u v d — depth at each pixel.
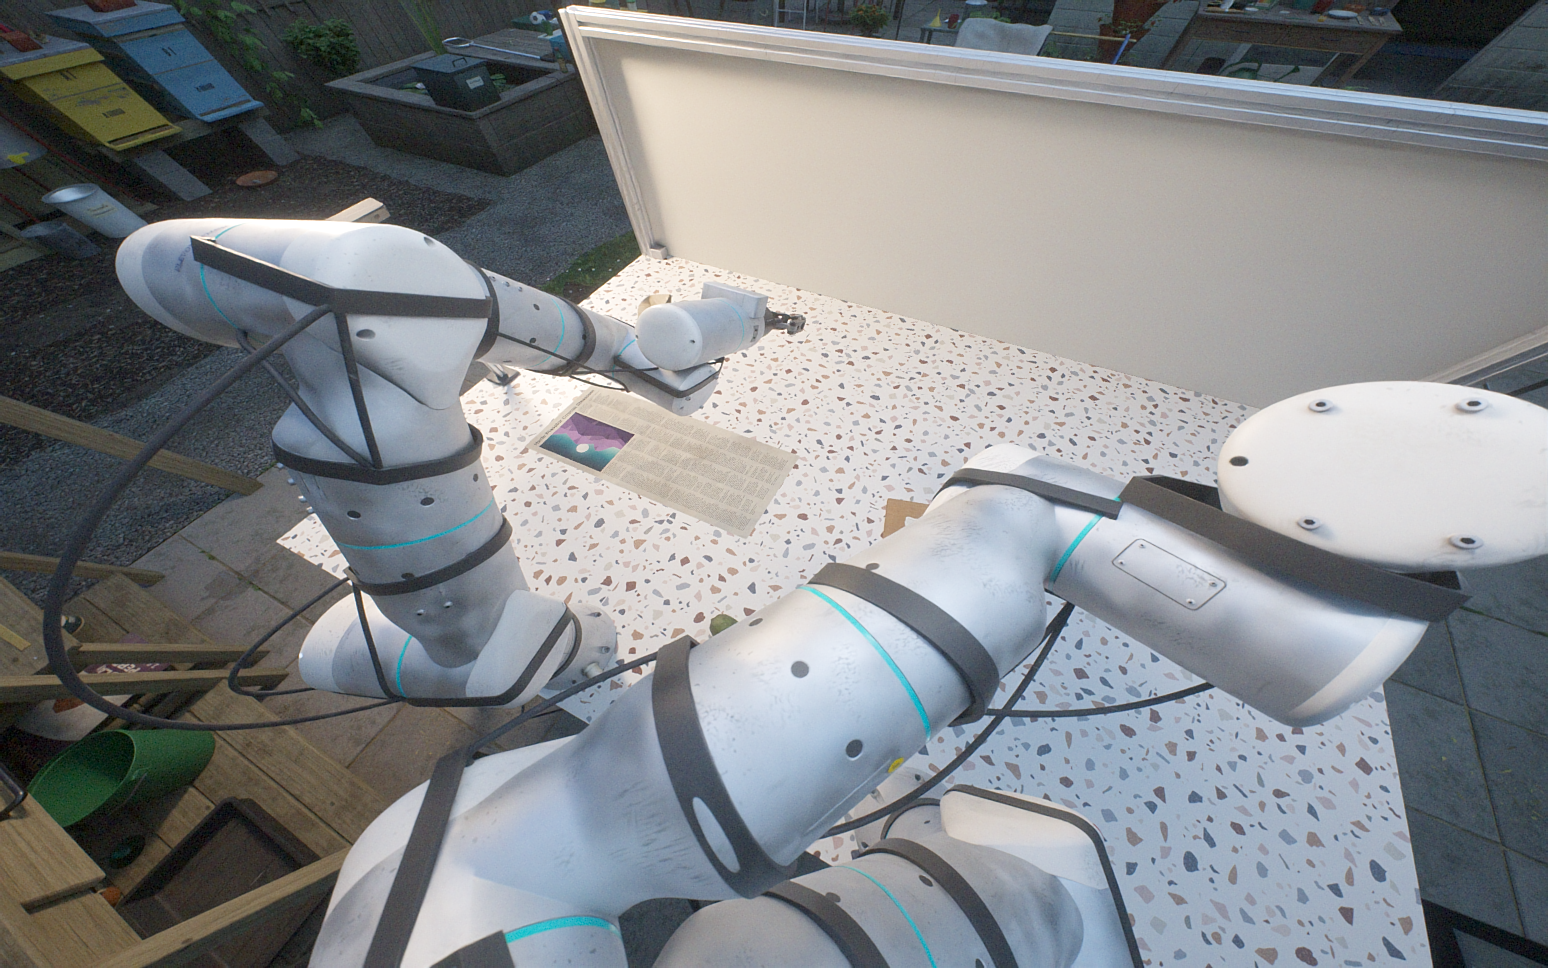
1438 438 0.175
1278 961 0.548
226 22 3.343
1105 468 0.957
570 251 2.873
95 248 2.907
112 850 1.083
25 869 0.643
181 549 1.729
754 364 1.147
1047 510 0.271
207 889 1.039
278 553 1.720
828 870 0.254
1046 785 0.649
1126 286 0.931
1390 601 0.180
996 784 0.650
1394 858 0.600
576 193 3.309
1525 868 1.174
